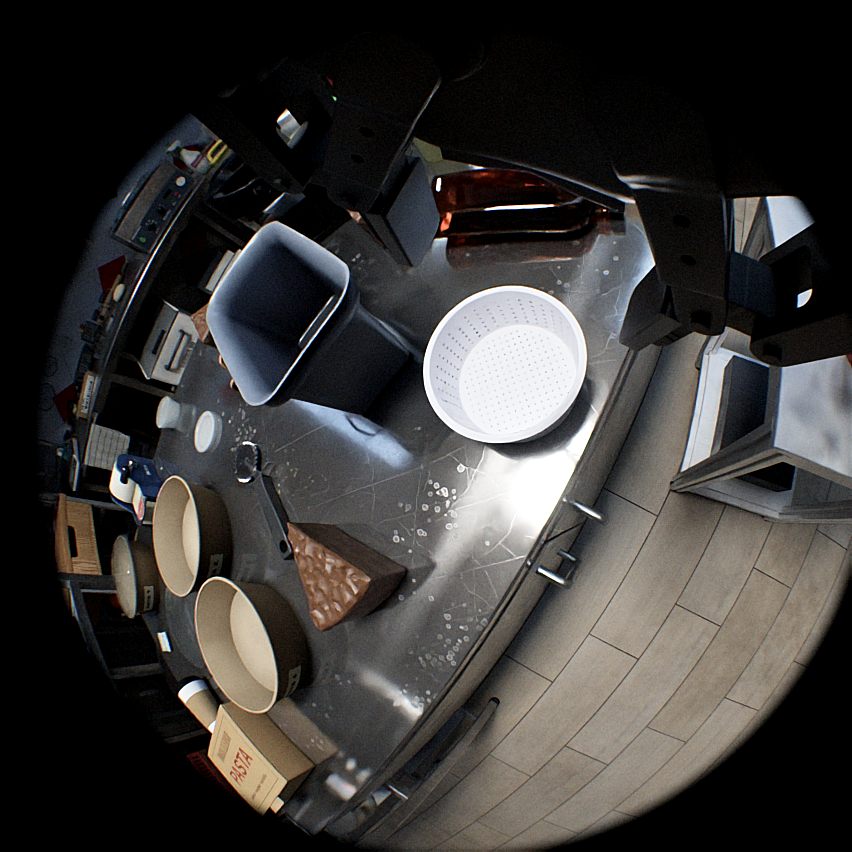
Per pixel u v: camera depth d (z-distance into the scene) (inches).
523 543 11.94
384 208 3.21
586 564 41.97
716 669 31.69
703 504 37.54
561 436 12.12
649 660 35.94
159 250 44.55
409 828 40.20
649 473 41.04
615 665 37.52
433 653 12.30
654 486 40.51
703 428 34.19
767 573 31.87
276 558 16.00
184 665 18.67
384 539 13.93
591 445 12.23
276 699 11.77
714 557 35.62
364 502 14.57
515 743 39.37
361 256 17.53
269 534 16.43
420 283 15.60
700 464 26.14
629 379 14.34
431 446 13.88
